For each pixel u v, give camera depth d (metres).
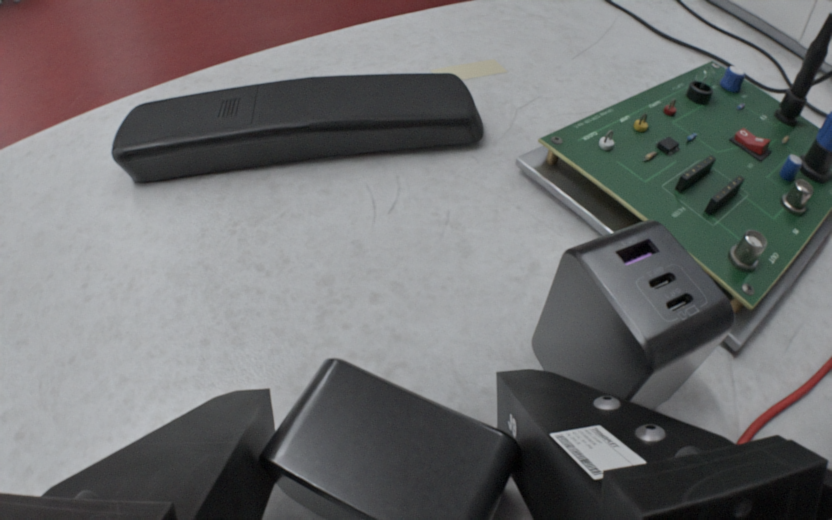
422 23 0.345
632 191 0.194
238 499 0.097
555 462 0.090
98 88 2.115
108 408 0.161
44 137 0.275
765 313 0.168
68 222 0.223
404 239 0.208
